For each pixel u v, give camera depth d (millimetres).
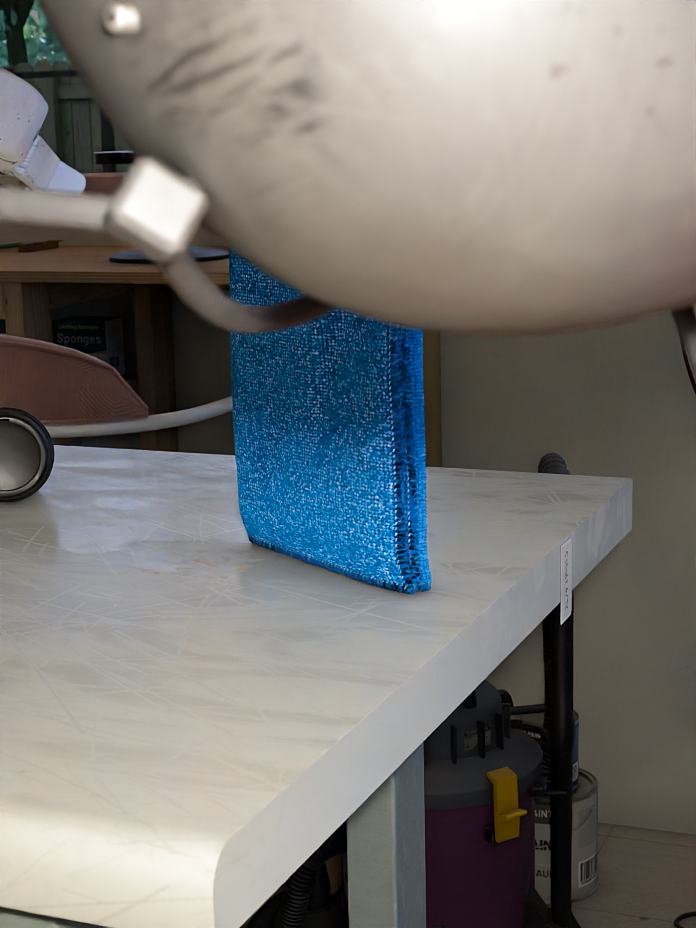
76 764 682
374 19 206
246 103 219
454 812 2411
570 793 2514
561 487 1172
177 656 819
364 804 1164
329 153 218
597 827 2899
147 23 224
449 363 3120
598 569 3091
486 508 1114
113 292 3162
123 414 2274
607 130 214
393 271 233
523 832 2498
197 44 219
